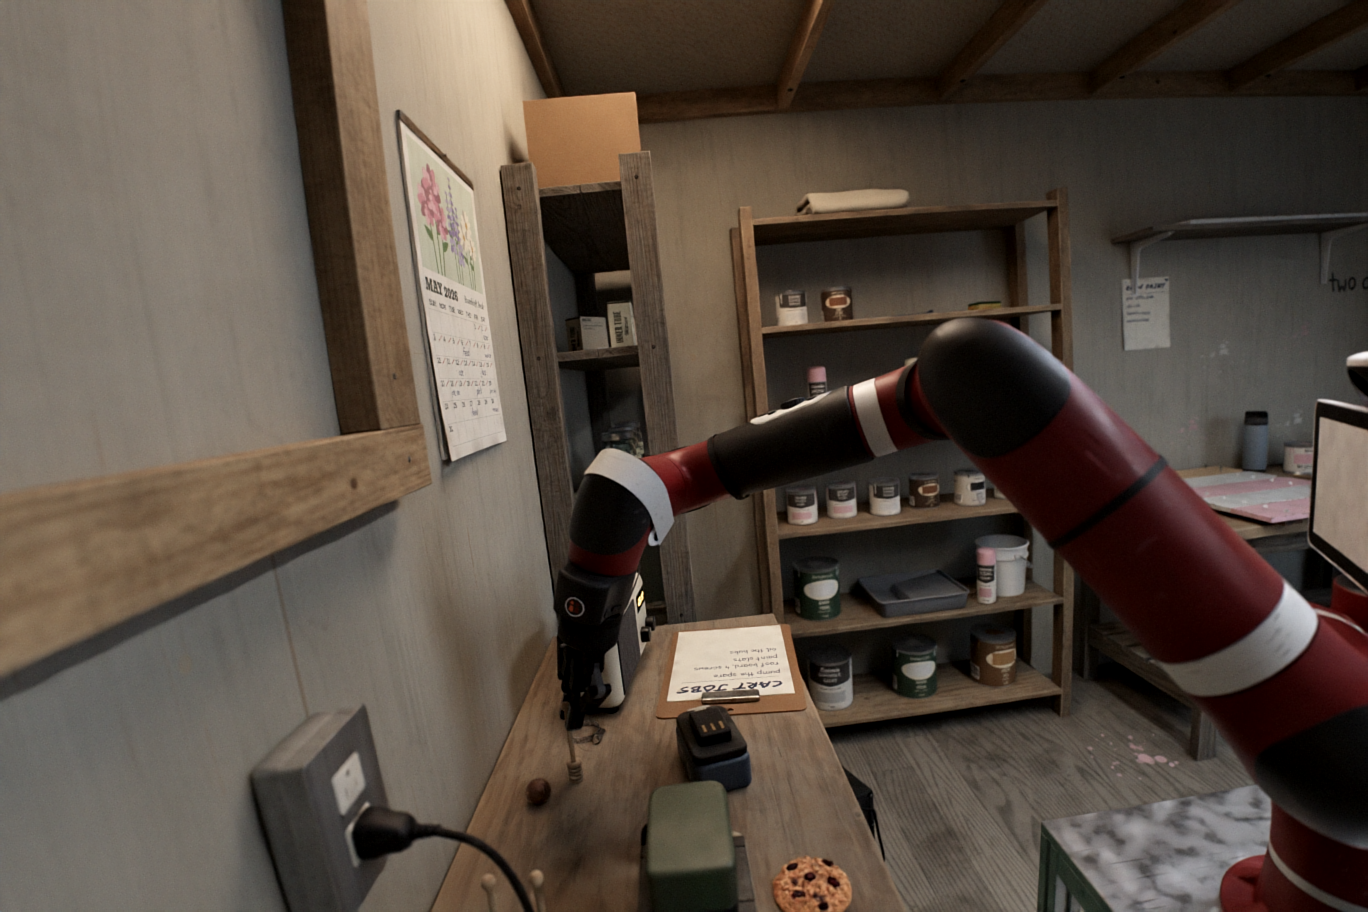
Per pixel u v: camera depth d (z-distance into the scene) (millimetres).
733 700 913
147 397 320
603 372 2164
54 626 222
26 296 255
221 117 395
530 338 1222
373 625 545
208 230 378
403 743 572
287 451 388
